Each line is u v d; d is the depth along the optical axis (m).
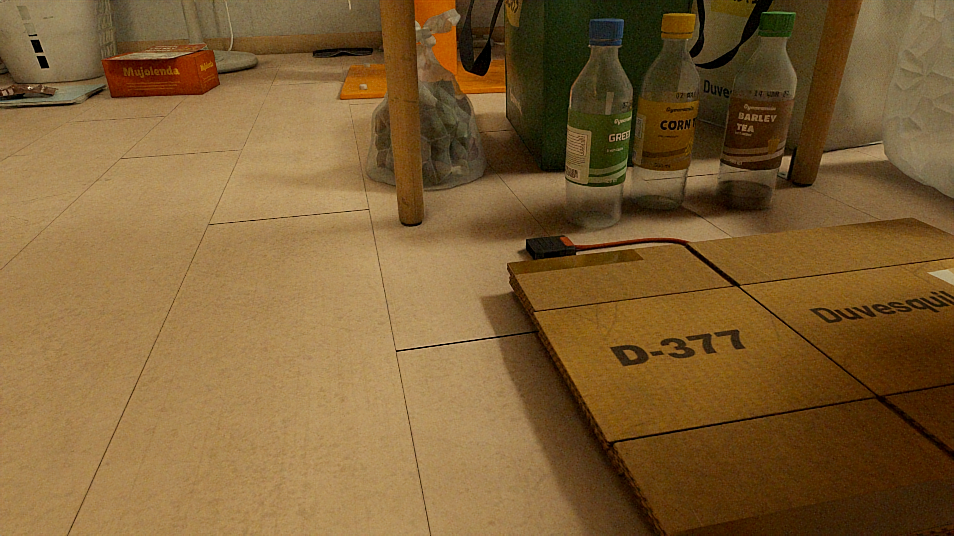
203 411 0.397
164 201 0.764
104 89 1.517
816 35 0.839
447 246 0.625
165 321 0.501
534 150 0.885
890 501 0.284
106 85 1.515
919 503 0.283
